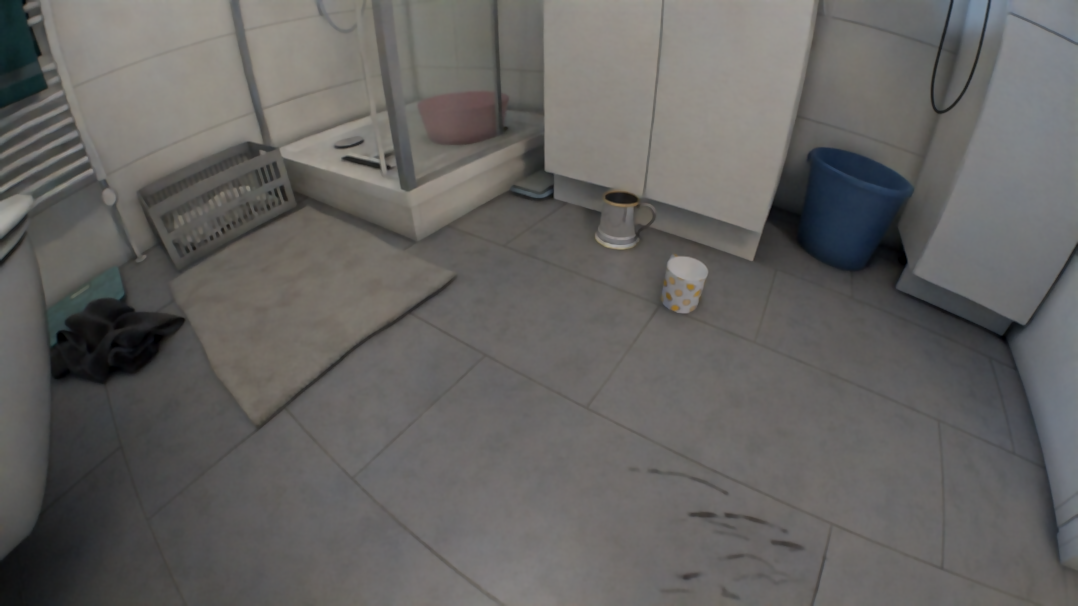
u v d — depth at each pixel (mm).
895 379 622
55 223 760
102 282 881
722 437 564
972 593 306
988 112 489
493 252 966
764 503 476
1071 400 392
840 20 780
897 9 672
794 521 449
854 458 510
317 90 1399
